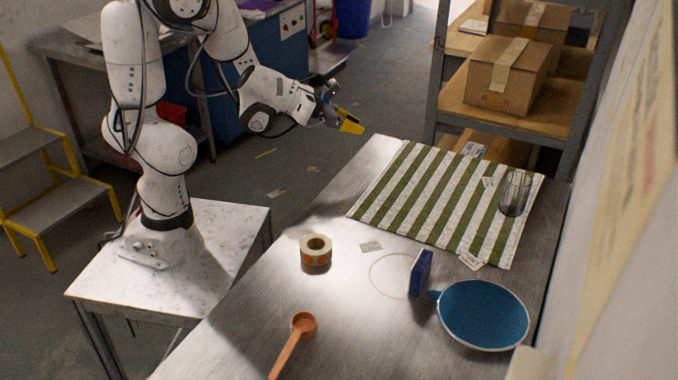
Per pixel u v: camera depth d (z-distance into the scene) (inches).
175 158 41.46
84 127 109.65
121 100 40.35
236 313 39.16
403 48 177.27
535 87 58.88
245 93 48.05
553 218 48.56
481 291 39.82
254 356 35.99
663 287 9.18
